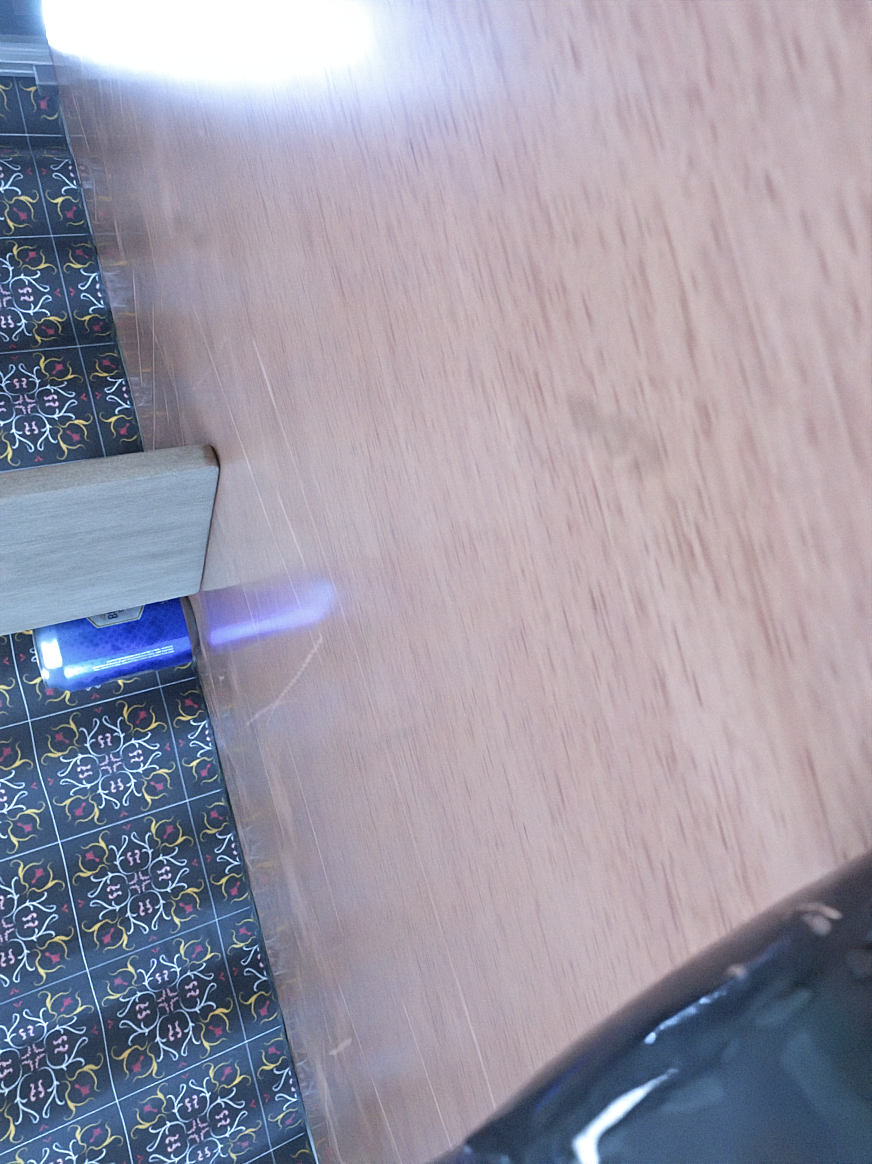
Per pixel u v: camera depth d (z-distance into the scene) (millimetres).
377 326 161
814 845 83
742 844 93
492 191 112
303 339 209
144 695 724
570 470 109
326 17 150
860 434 68
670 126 80
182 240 335
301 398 223
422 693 184
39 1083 653
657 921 114
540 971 157
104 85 450
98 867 701
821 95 65
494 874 168
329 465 212
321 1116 598
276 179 200
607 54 85
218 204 262
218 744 708
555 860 140
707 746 95
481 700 154
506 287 114
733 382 79
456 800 179
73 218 759
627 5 81
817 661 77
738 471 81
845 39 62
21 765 668
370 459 182
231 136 230
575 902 136
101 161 547
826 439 71
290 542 274
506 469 125
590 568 110
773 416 76
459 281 126
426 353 143
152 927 697
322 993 447
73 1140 658
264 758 454
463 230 121
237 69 210
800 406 73
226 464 356
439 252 130
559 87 94
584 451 105
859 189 63
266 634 358
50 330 746
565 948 144
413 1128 300
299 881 433
